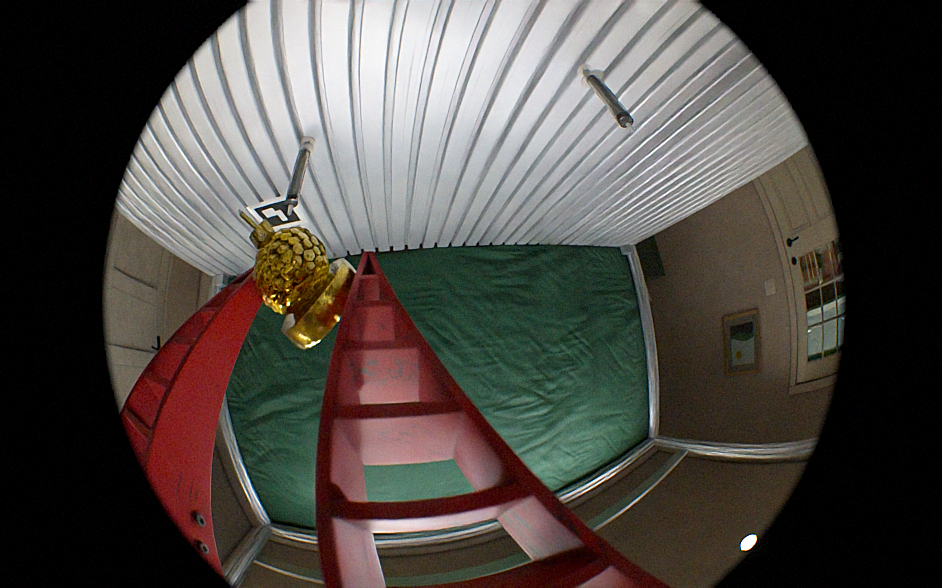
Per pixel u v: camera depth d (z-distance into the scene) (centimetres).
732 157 19.8
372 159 24.6
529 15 9.2
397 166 27.0
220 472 77.1
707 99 11.3
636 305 70.1
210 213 19.0
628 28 7.3
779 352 66.7
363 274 7.4
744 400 97.7
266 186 21.4
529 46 12.2
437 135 23.2
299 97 12.2
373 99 16.1
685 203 40.8
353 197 30.9
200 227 20.2
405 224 42.7
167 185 8.0
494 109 20.3
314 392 42.6
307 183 24.5
